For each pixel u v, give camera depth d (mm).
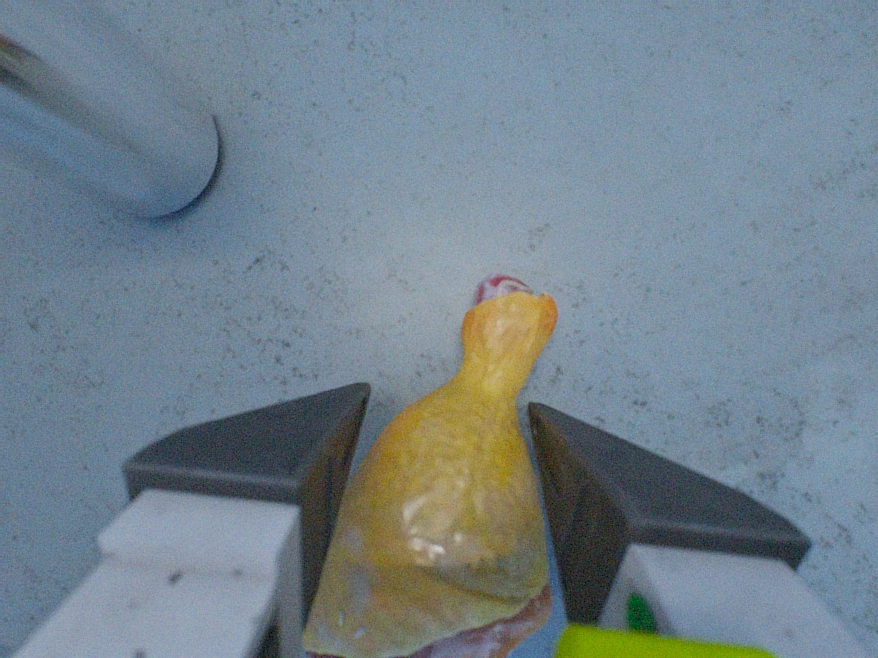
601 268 131
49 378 146
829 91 129
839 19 130
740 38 133
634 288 130
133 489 54
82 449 143
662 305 129
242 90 147
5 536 143
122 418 142
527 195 135
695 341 127
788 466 122
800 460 122
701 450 124
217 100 148
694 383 126
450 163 138
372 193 140
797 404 123
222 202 145
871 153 126
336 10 146
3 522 143
